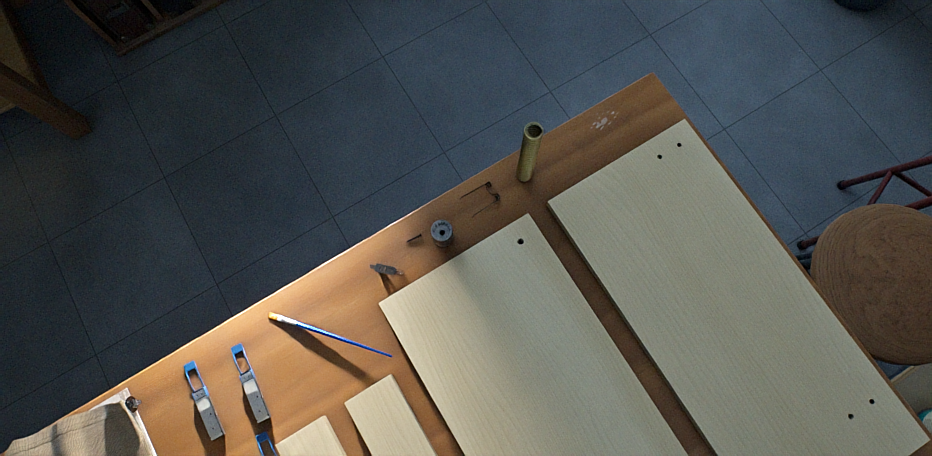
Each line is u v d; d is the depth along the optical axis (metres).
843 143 1.818
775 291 0.843
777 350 0.822
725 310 0.837
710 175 0.890
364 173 1.822
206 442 0.822
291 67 1.922
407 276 0.877
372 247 0.889
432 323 0.841
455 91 1.888
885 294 1.044
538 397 0.812
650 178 0.890
